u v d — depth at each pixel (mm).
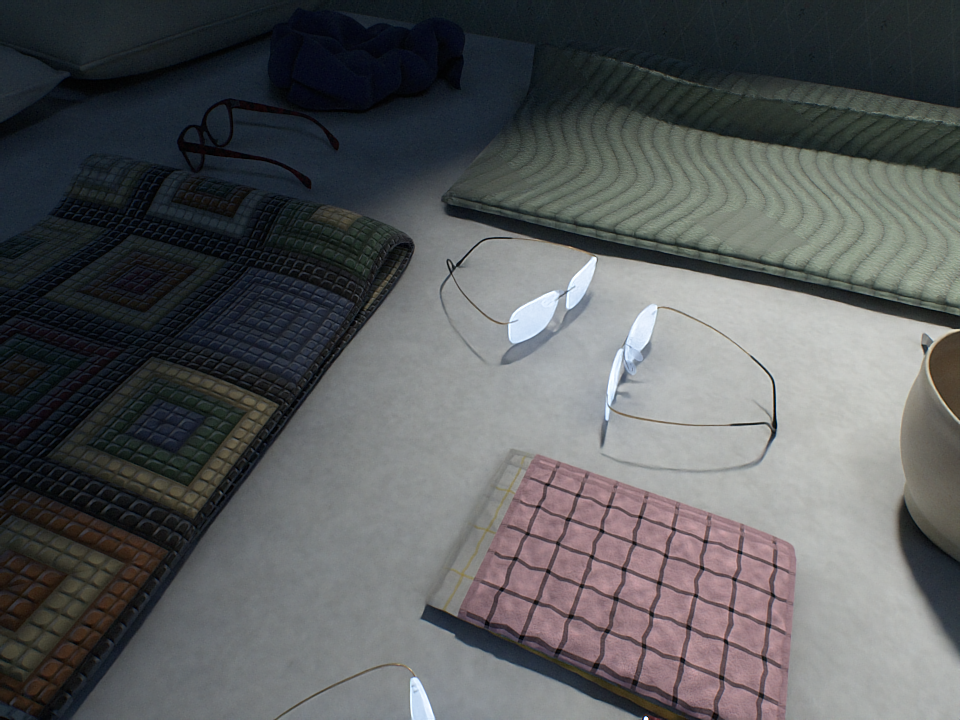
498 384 533
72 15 871
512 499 426
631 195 743
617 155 828
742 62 1233
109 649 341
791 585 393
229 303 552
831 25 1150
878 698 360
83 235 613
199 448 436
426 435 485
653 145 858
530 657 364
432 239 691
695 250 671
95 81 975
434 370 540
